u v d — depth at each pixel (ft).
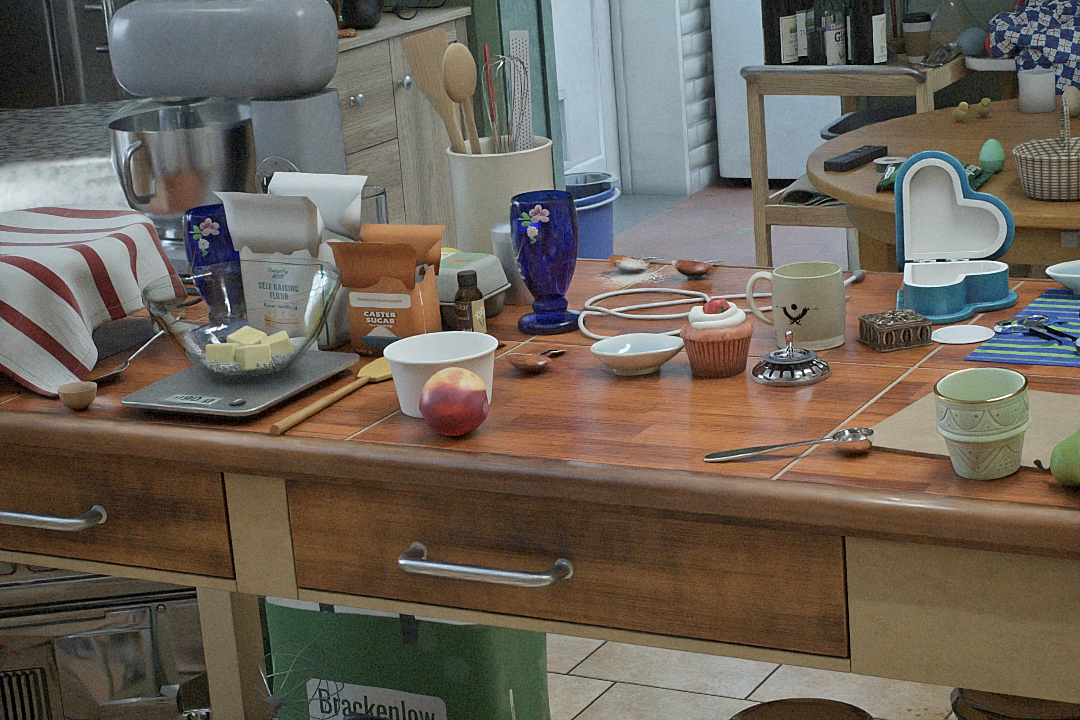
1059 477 6.412
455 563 7.224
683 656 13.072
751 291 8.088
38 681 12.180
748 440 7.087
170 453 7.706
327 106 9.649
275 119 9.555
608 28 25.156
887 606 6.681
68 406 7.968
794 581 6.797
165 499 7.878
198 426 7.703
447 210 20.061
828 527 6.658
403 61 19.299
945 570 6.562
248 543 7.764
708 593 6.949
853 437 6.934
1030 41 16.075
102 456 7.917
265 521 7.703
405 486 7.339
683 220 24.216
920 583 6.610
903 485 6.575
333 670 11.205
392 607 7.546
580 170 24.793
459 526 7.321
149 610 12.068
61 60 14.657
